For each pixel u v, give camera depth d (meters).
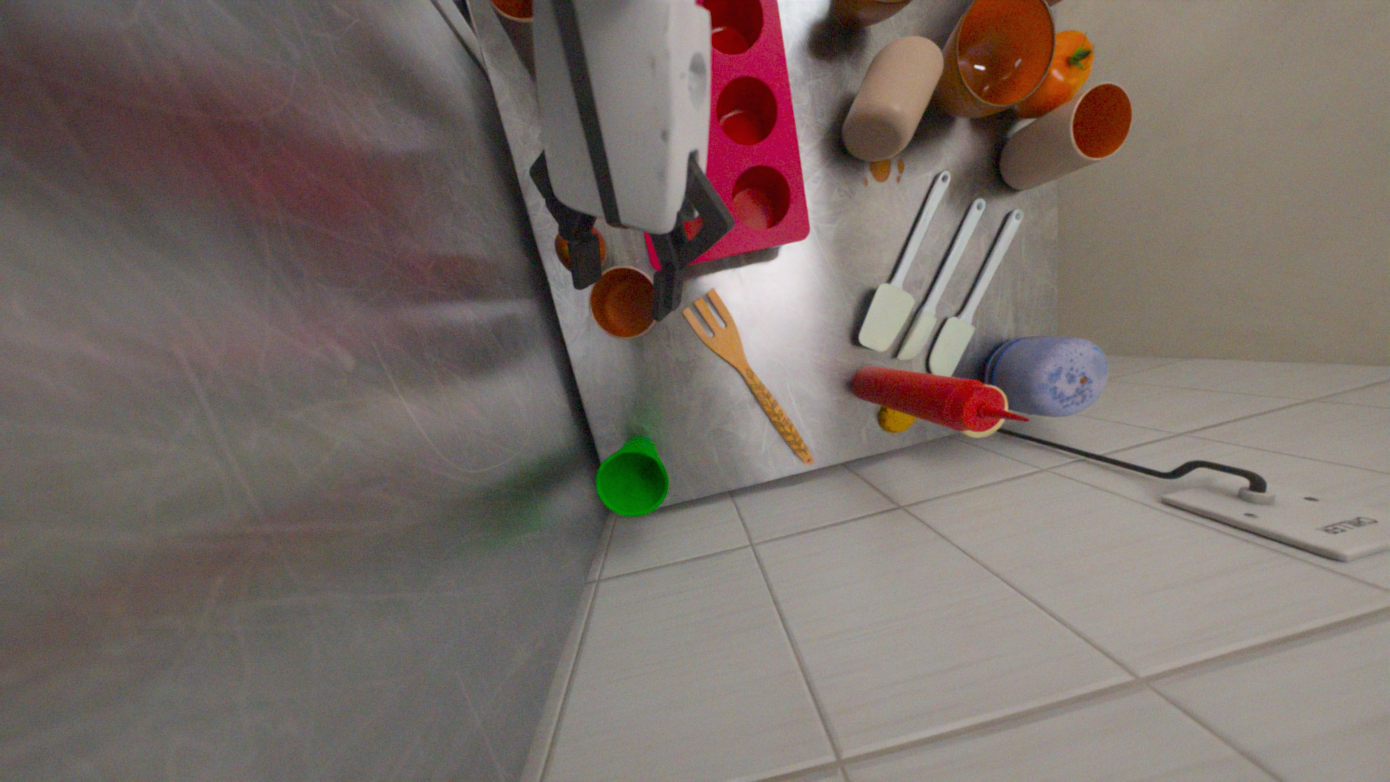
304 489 0.113
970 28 0.332
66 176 0.077
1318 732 0.142
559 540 0.300
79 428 0.072
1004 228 0.406
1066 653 0.197
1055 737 0.163
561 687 0.254
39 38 0.077
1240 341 0.514
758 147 0.334
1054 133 0.330
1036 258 0.421
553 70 0.152
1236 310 0.511
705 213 0.178
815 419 0.450
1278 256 0.463
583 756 0.205
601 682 0.251
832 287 0.415
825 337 0.428
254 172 0.119
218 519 0.091
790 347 0.428
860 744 0.180
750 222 0.392
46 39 0.078
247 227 0.113
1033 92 0.319
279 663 0.096
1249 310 0.498
